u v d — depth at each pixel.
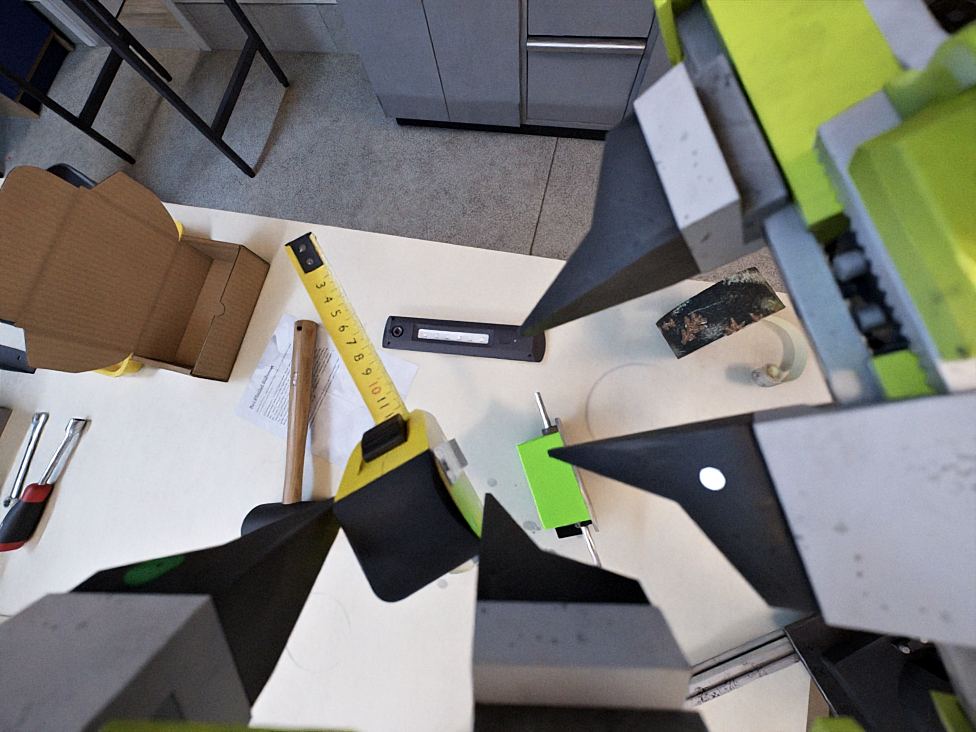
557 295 0.104
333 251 0.506
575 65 1.066
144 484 0.479
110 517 0.477
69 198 0.368
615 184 0.084
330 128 1.561
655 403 0.400
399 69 1.195
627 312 0.425
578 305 0.104
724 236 0.079
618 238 0.084
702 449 0.071
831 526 0.056
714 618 0.352
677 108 0.071
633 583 0.069
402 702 0.379
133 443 0.495
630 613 0.060
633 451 0.085
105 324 0.421
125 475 0.487
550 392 0.420
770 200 0.068
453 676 0.377
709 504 0.071
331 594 0.413
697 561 0.363
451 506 0.107
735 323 0.305
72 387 0.530
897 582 0.051
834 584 0.056
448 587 0.395
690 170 0.070
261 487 0.453
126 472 0.487
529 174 1.363
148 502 0.473
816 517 0.057
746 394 0.387
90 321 0.407
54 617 0.062
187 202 1.605
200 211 0.560
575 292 0.098
